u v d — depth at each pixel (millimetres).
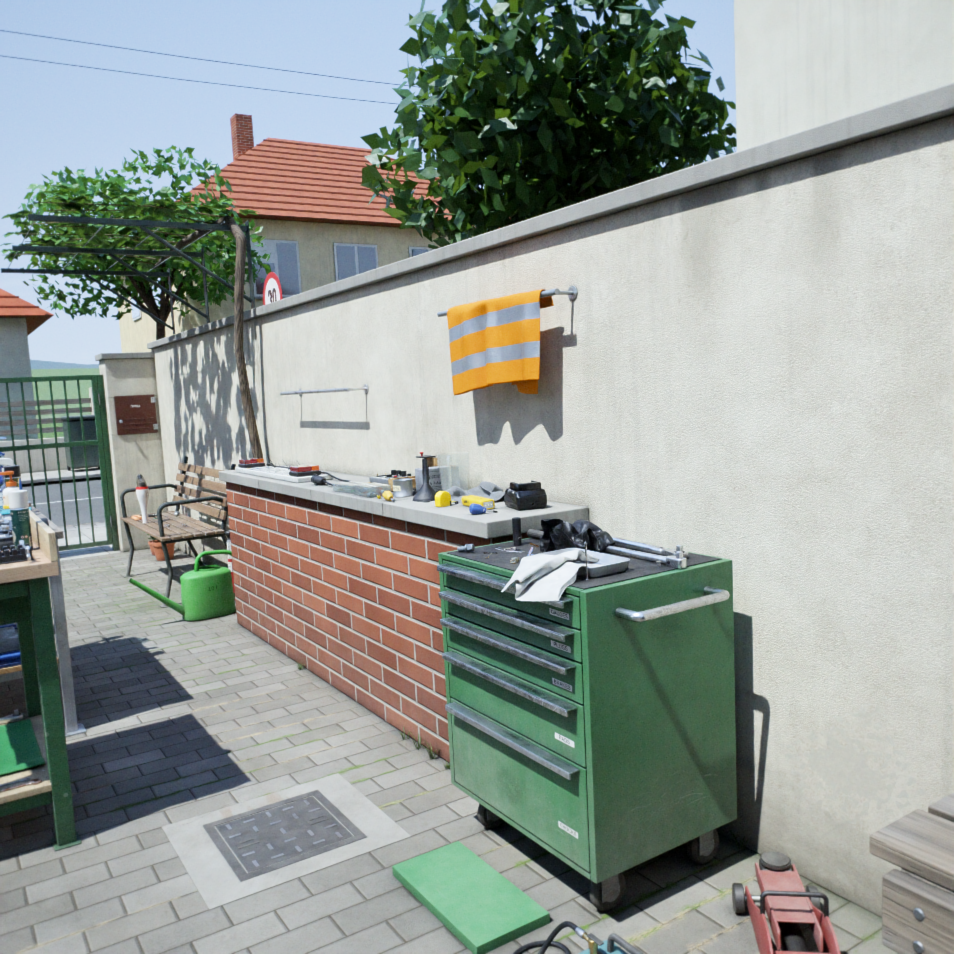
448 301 3198
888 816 1874
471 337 2895
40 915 2088
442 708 2822
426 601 2840
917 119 1641
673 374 2281
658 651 1941
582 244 2535
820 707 1995
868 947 1818
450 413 3267
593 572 1921
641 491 2429
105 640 4527
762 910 1735
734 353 2104
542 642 1963
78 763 2975
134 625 4805
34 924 2052
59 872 2279
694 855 2137
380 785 2696
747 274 2047
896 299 1742
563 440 2704
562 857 1981
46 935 2006
